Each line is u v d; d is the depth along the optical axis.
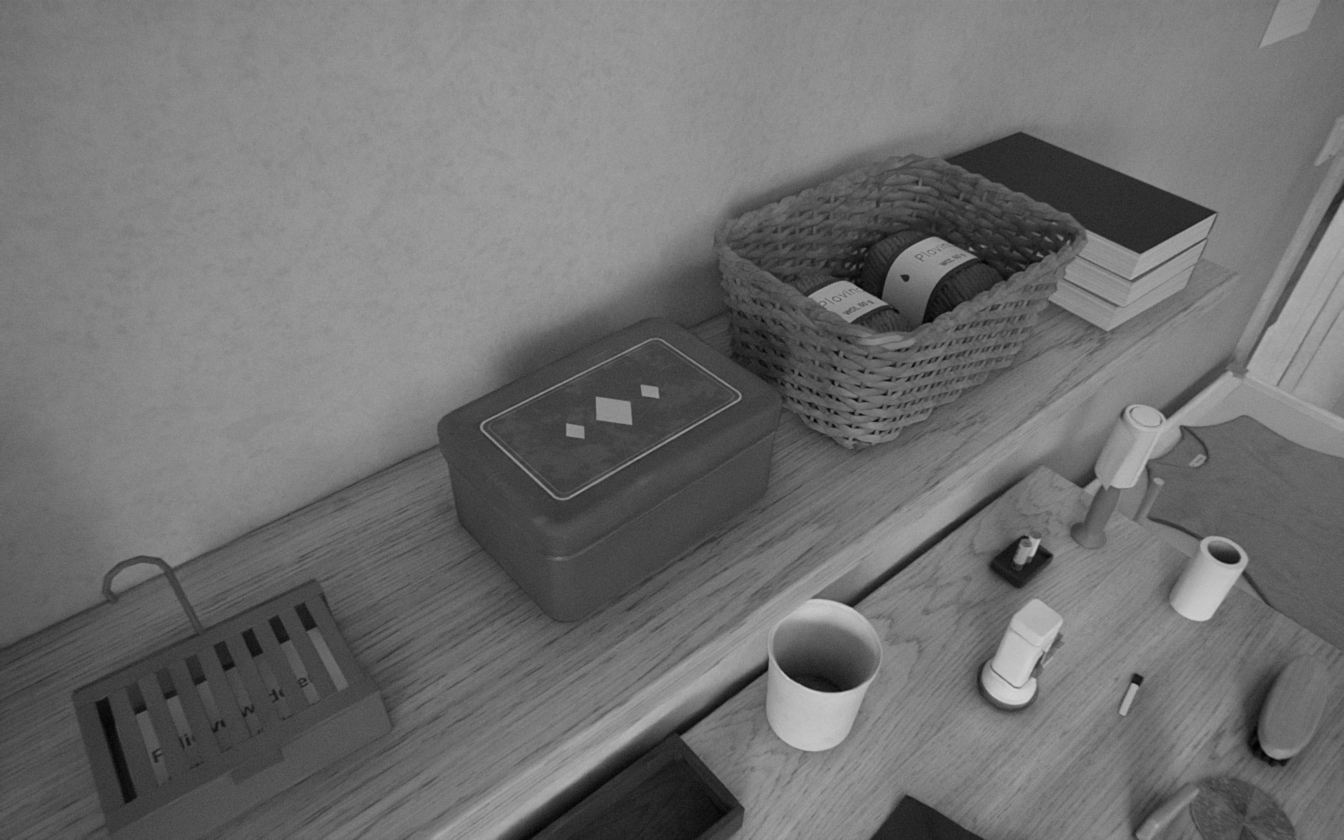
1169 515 1.487
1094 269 0.653
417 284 0.487
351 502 0.516
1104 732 1.015
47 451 0.403
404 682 0.428
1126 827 0.933
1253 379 1.787
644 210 0.567
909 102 0.687
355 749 0.400
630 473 0.441
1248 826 0.932
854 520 0.514
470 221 0.487
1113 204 0.675
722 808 0.931
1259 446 1.624
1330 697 1.055
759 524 0.511
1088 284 0.662
